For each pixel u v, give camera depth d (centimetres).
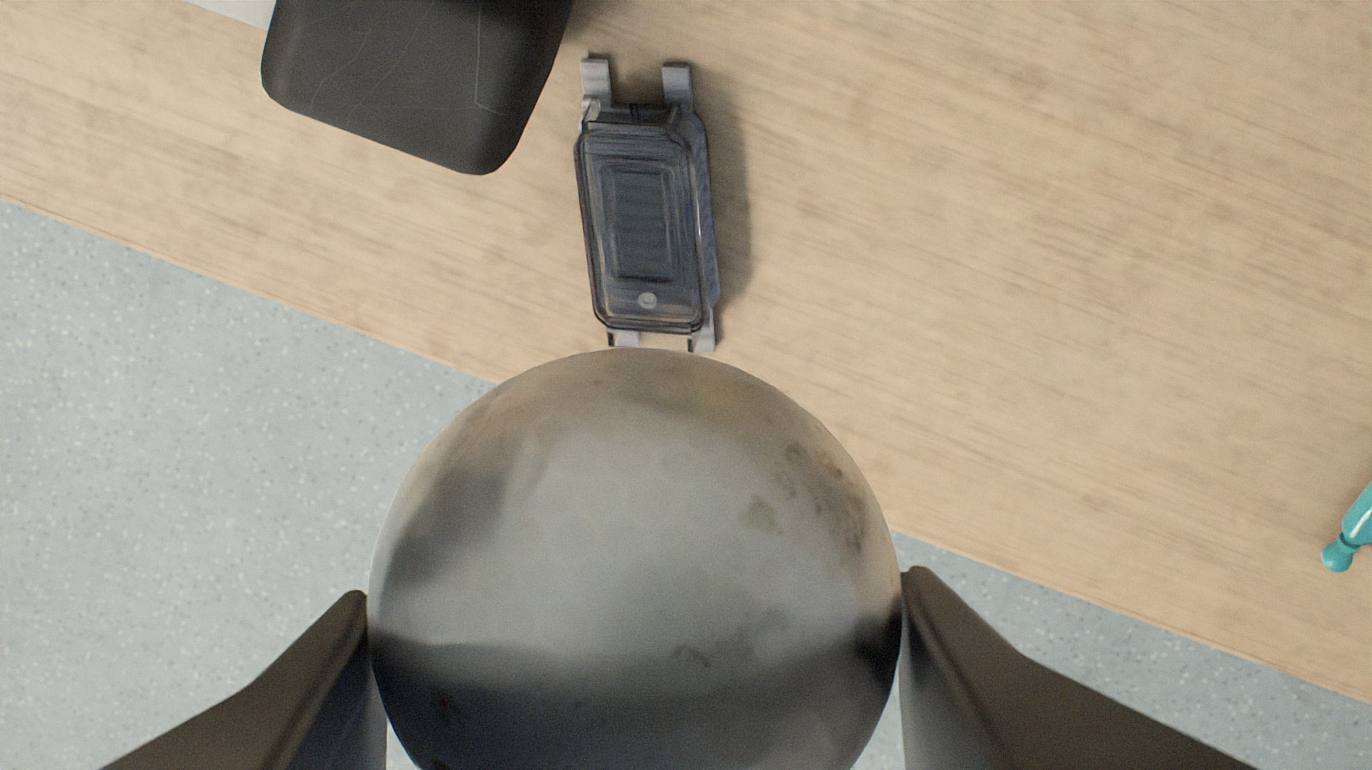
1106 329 56.6
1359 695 61.6
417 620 21.5
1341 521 58.5
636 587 20.9
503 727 21.1
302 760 20.0
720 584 20.9
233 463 171.8
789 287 57.6
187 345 166.2
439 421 165.8
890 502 60.8
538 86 52.1
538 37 50.1
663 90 55.1
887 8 52.8
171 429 171.1
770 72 54.3
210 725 20.2
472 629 21.2
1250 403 57.0
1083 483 59.3
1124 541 60.1
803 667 21.3
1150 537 59.9
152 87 57.7
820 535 21.5
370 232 59.0
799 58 53.9
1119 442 58.4
